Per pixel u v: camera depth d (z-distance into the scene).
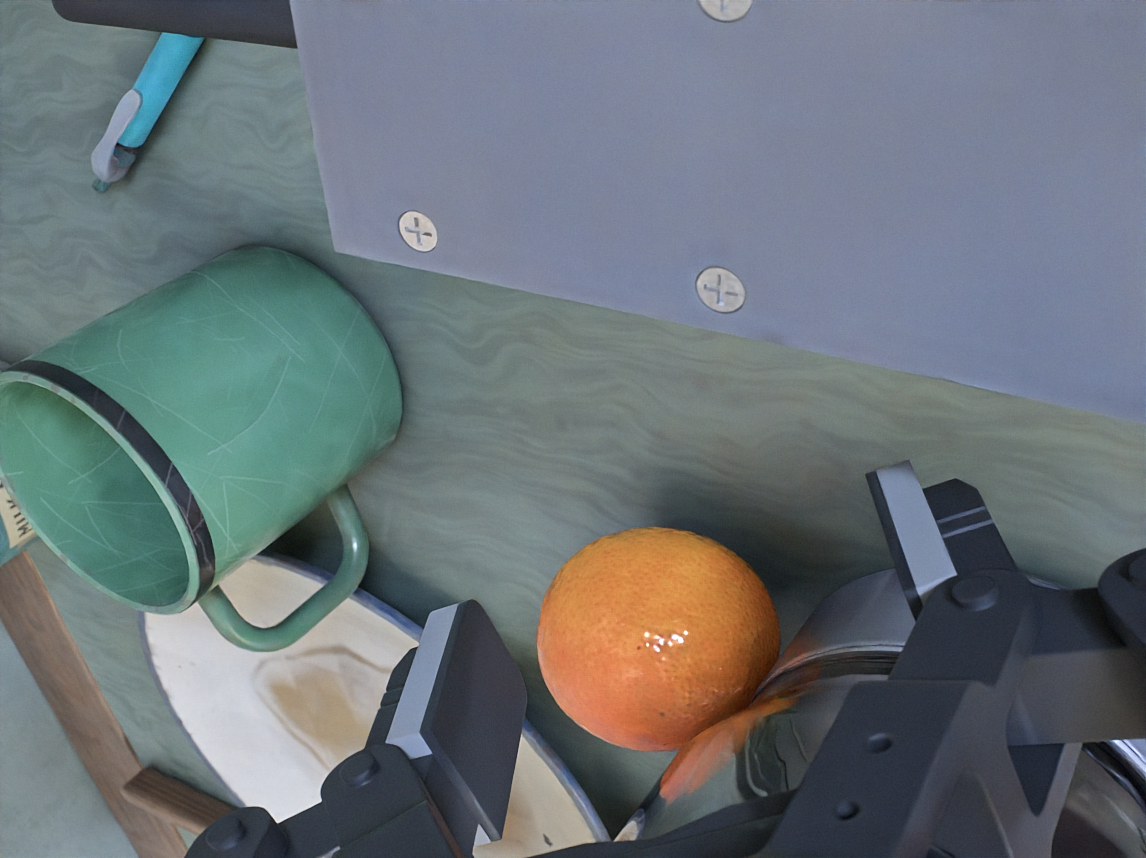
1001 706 0.124
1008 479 0.270
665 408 0.314
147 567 0.355
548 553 0.373
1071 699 0.134
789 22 0.114
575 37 0.126
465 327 0.337
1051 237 0.113
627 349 0.309
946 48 0.108
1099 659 0.129
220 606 0.344
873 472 0.177
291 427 0.325
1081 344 0.117
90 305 0.436
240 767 0.565
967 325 0.122
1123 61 0.101
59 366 0.302
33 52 0.372
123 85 0.358
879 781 0.111
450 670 0.176
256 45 0.319
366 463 0.368
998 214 0.114
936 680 0.128
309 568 0.417
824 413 0.287
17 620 0.660
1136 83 0.101
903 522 0.161
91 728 0.693
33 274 0.446
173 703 0.552
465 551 0.395
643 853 0.124
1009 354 0.122
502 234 0.146
